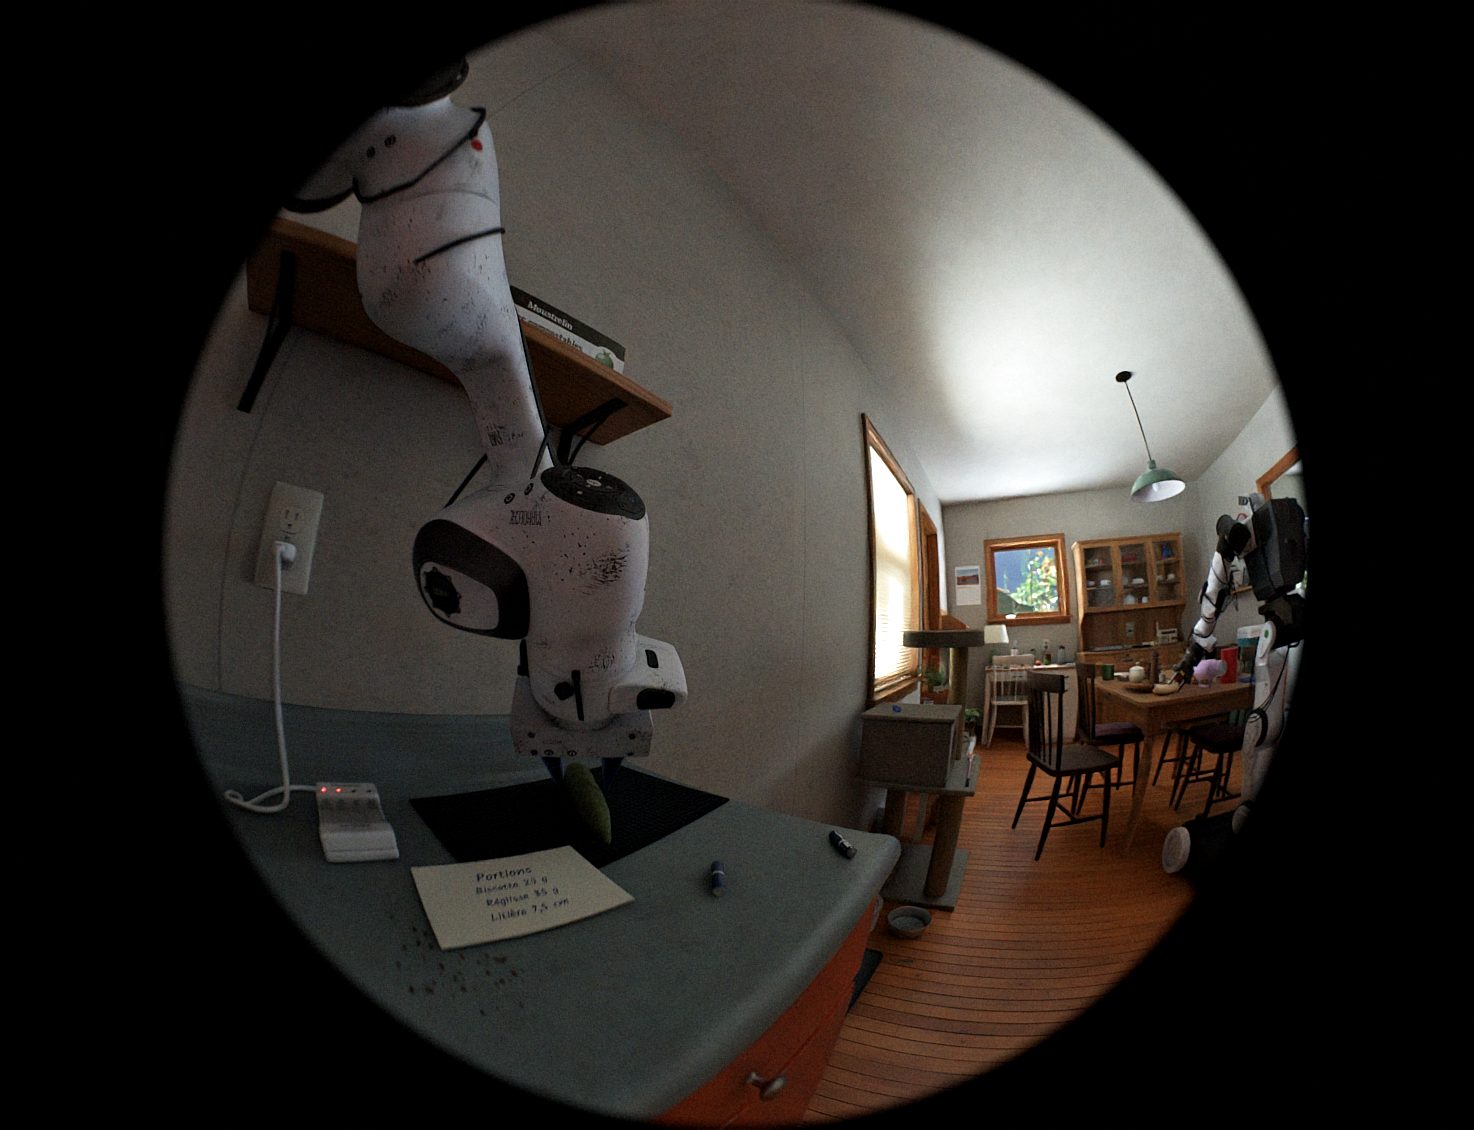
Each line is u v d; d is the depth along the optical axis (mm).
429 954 106
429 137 100
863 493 1717
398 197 113
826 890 250
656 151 740
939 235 1128
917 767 1211
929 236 1147
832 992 219
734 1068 104
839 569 1403
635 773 520
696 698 760
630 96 639
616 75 551
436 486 405
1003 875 1092
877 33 357
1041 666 3039
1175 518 2541
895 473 2353
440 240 145
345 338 275
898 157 826
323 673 270
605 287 628
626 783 476
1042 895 862
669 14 339
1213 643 799
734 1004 126
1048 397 2000
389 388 344
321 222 194
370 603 329
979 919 858
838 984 229
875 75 521
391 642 346
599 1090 52
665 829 355
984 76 388
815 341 1458
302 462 259
